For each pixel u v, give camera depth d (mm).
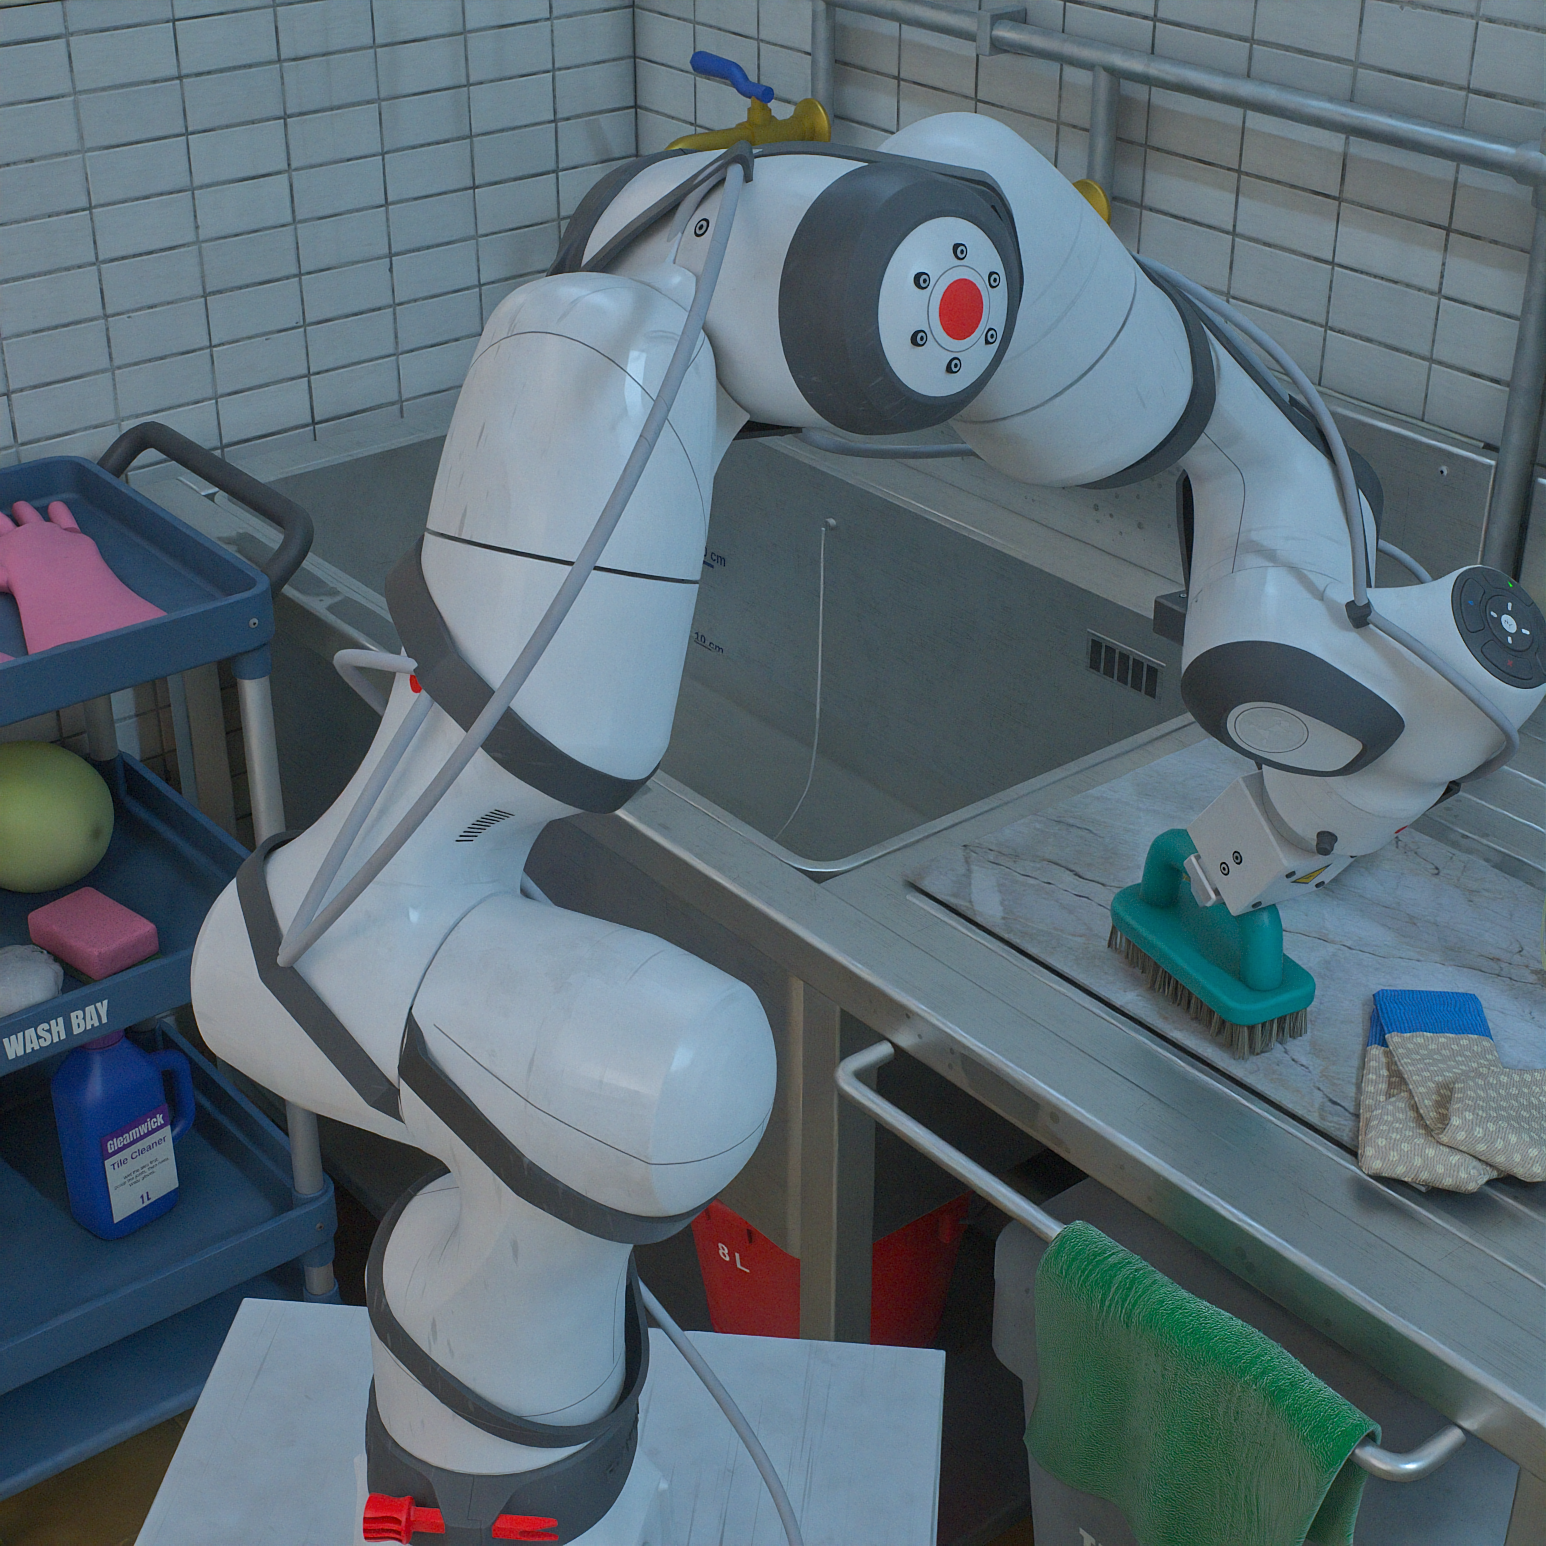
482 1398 1015
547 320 922
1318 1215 1342
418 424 2402
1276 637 1222
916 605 2251
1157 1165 1383
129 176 2185
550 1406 1030
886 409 939
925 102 2170
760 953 1741
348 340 2393
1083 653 2095
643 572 931
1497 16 1696
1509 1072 1408
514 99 2411
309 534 1996
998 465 1123
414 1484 1046
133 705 2393
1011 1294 1674
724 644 2509
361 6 2267
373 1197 2341
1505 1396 1223
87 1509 2289
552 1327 1007
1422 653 1204
